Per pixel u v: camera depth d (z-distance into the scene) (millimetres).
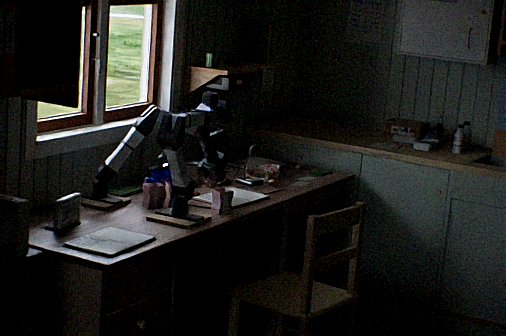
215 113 4479
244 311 5592
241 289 4530
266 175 5246
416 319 5635
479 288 5393
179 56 5254
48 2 4200
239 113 5314
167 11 5188
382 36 6049
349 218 4423
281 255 5090
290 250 5577
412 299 5584
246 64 5521
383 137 5903
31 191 4491
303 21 6279
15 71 3963
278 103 6254
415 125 5849
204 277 5240
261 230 5976
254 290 4530
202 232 4334
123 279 3957
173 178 4385
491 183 5279
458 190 5369
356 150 5597
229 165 5549
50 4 4197
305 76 6327
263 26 5562
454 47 5660
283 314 4808
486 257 5349
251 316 5528
